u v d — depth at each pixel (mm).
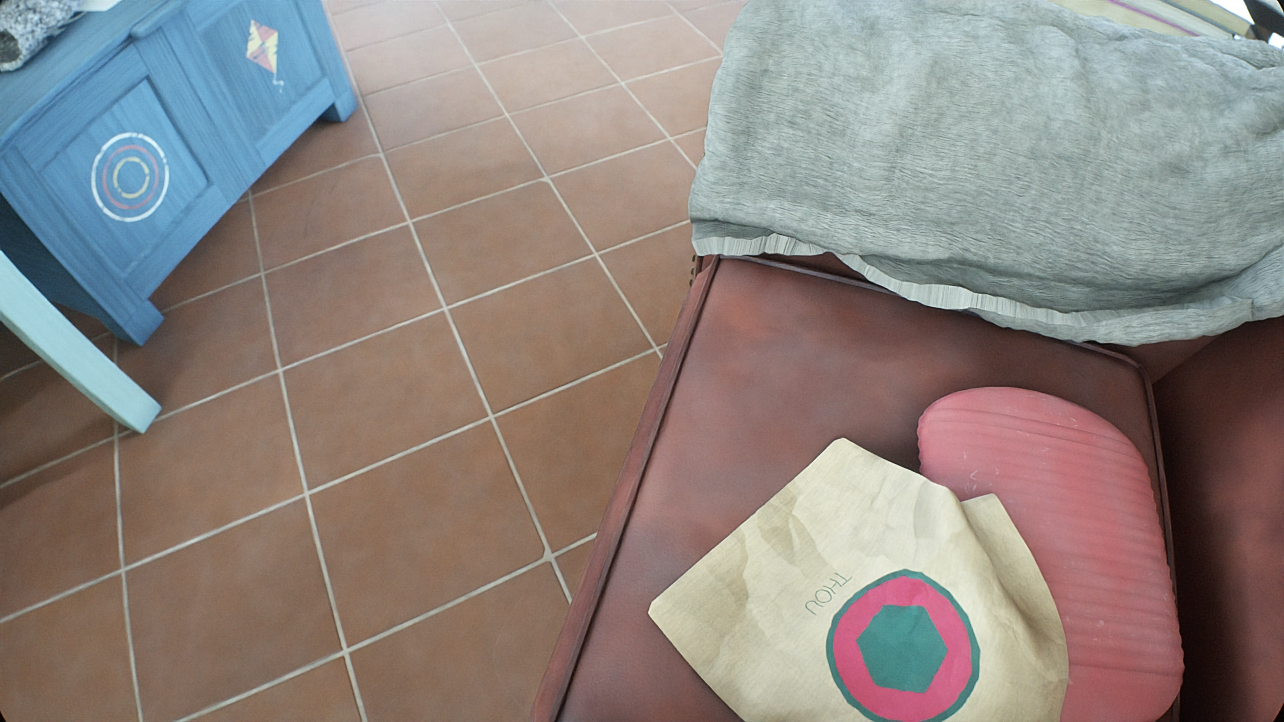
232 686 759
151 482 919
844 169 496
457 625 817
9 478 909
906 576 377
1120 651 359
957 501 362
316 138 1400
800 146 496
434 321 1101
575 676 407
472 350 1067
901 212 500
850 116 475
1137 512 418
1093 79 430
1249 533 425
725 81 488
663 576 435
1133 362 557
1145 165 421
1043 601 370
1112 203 437
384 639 804
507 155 1361
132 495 905
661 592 429
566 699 399
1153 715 344
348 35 1668
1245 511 437
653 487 477
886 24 476
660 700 392
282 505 907
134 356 1053
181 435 967
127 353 1056
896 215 501
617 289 1150
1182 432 539
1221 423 492
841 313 568
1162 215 429
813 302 576
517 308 1120
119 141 922
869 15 483
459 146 1378
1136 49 438
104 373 869
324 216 1252
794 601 416
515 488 927
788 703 365
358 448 961
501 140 1391
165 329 1087
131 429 972
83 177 878
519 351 1067
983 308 499
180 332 1084
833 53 470
